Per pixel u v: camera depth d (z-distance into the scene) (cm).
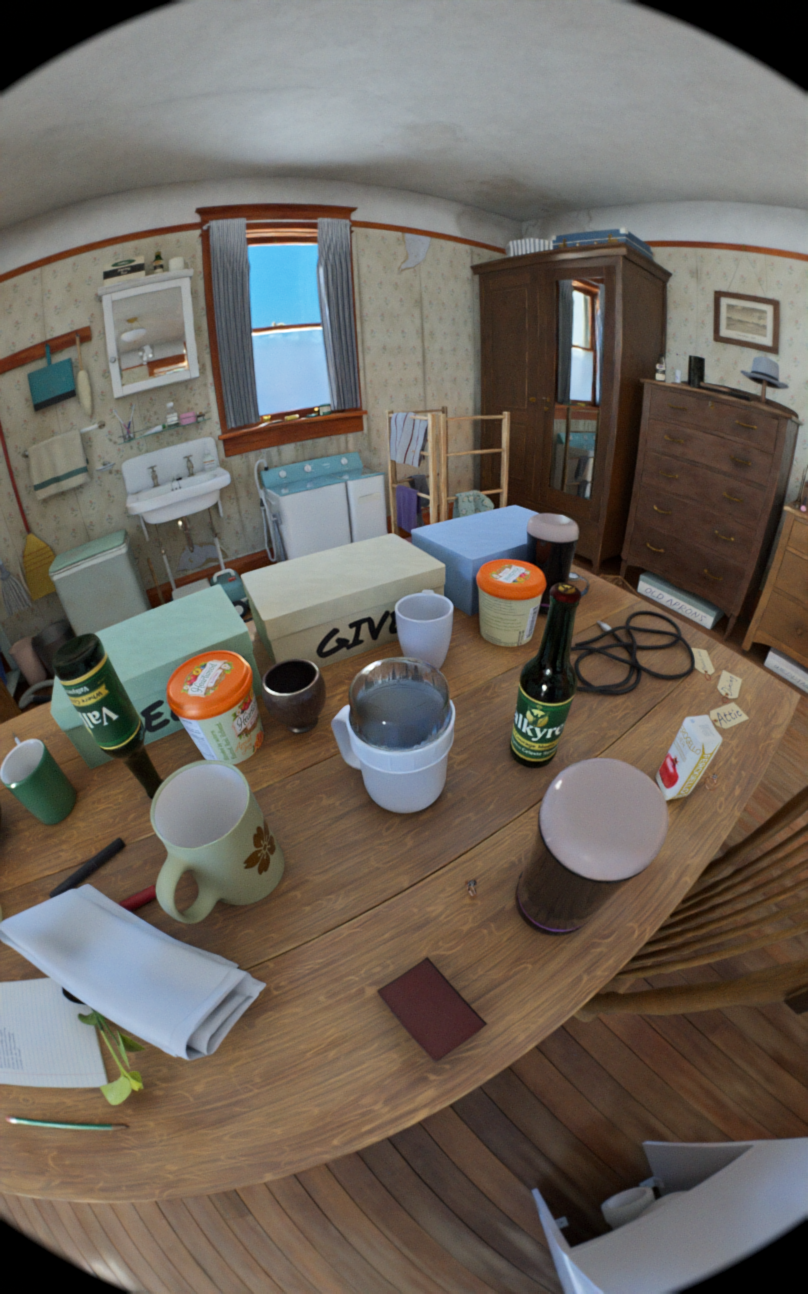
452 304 228.3
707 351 163.6
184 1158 13.9
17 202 50.2
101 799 45.8
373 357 226.0
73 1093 15.7
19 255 80.0
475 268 207.8
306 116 73.0
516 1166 42.6
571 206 163.1
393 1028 26.8
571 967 29.9
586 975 28.9
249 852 33.2
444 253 202.3
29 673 180.9
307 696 51.0
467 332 246.0
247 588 66.4
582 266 154.3
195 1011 20.0
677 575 206.9
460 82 52.4
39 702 172.8
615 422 192.2
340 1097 21.4
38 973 25.2
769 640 164.8
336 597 62.0
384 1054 24.8
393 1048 25.2
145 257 124.3
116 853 39.3
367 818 45.1
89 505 181.2
